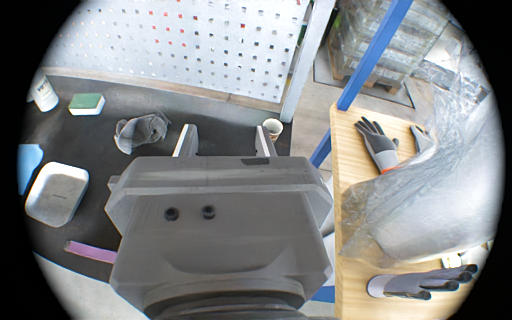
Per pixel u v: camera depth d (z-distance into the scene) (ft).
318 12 1.340
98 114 2.008
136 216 0.272
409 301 1.455
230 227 0.276
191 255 0.241
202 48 1.748
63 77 2.215
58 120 1.903
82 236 1.430
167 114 2.124
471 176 0.899
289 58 1.728
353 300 1.424
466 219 0.967
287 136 2.198
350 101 2.294
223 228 0.274
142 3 1.448
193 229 0.268
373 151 2.054
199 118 2.155
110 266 1.368
